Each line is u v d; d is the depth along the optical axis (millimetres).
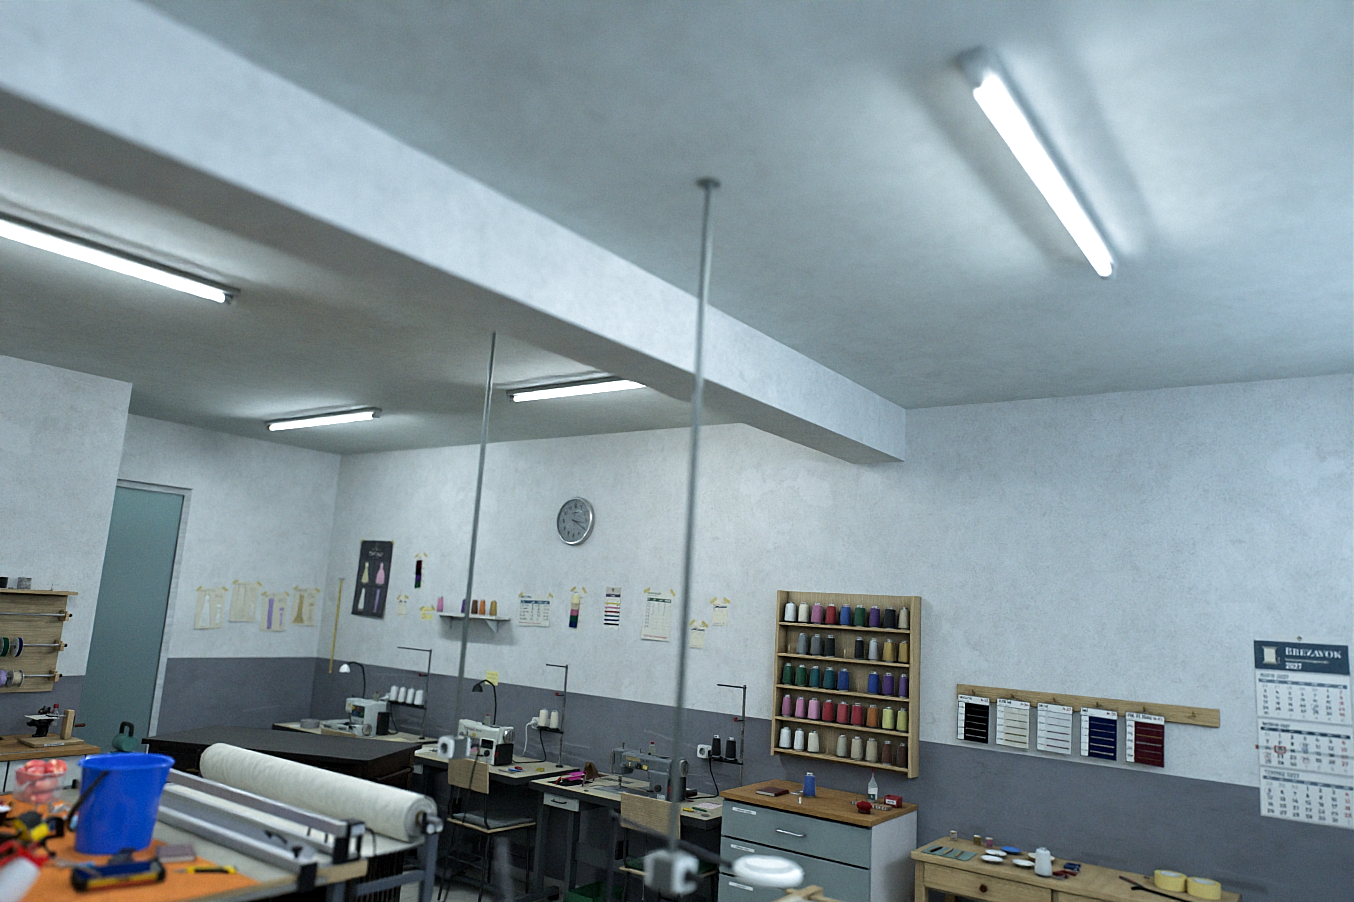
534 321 2817
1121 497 4213
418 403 5528
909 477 4830
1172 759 3920
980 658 4459
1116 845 3988
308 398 5579
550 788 5117
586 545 6066
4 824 3125
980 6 1688
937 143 2178
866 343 3783
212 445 6985
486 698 6364
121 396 5403
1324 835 3580
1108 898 3581
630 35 1838
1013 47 1801
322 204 2131
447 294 2614
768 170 2361
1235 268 2798
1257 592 3844
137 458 6519
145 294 3720
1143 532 4135
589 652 5896
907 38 1794
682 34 1824
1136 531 4152
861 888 4046
